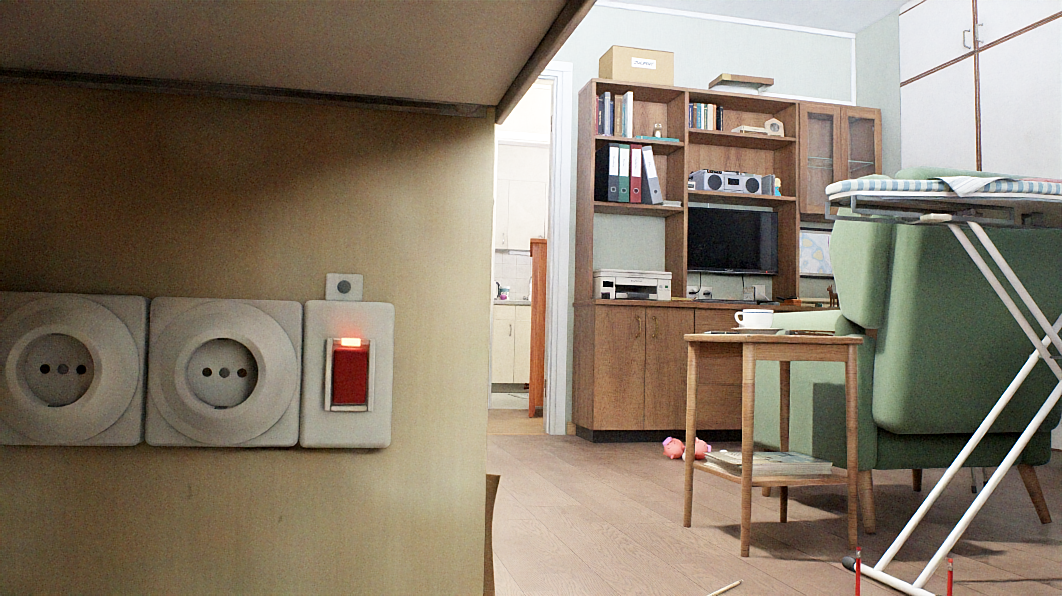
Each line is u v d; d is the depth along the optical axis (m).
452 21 0.375
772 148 4.873
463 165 0.518
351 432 0.477
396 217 0.506
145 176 0.474
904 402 2.198
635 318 4.263
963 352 2.216
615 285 4.455
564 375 4.581
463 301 0.513
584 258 4.443
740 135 4.605
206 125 0.484
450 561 0.503
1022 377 1.913
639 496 2.785
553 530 2.256
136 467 0.465
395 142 0.509
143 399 0.455
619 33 4.773
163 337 0.452
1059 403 2.314
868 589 1.745
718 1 4.707
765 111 4.883
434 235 0.511
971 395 2.237
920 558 2.007
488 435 4.455
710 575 1.842
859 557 1.347
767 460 2.155
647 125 4.755
